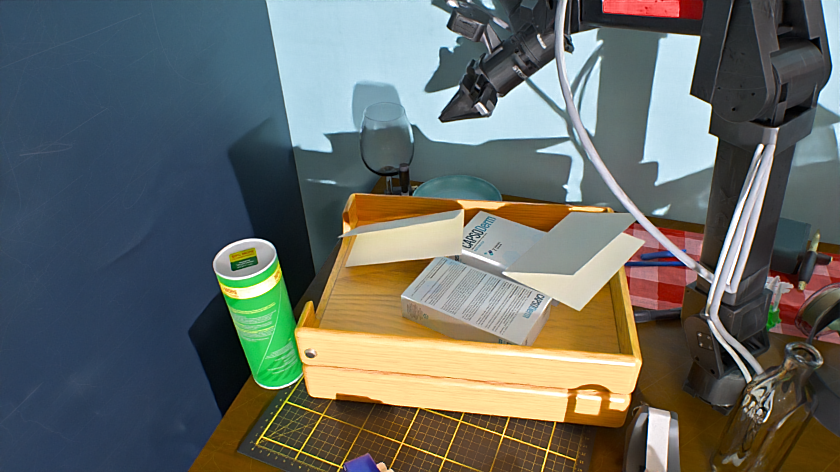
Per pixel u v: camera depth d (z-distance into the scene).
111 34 0.684
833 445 0.661
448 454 0.660
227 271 0.639
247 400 0.725
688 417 0.691
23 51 0.586
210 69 0.863
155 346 0.849
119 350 0.781
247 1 0.922
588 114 0.924
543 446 0.664
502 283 0.713
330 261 0.918
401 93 0.998
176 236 0.852
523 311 0.676
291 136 1.122
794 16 0.539
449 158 1.047
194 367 0.949
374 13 0.929
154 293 0.828
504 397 0.663
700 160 0.915
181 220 0.857
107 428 0.785
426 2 0.894
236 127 0.949
